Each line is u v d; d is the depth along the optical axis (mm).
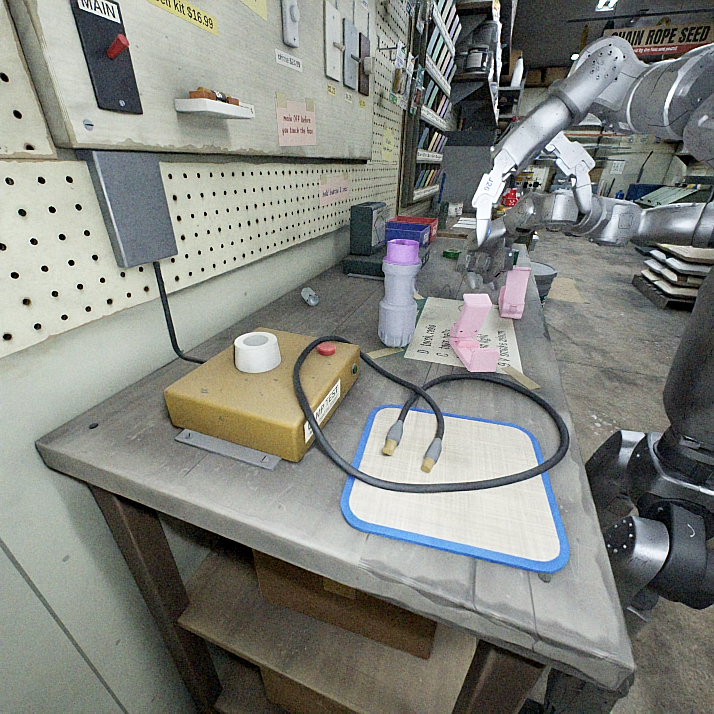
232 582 616
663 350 2605
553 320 3062
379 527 289
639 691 900
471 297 524
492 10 1838
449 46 1696
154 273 459
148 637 594
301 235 797
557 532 289
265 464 346
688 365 487
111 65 346
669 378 552
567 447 373
